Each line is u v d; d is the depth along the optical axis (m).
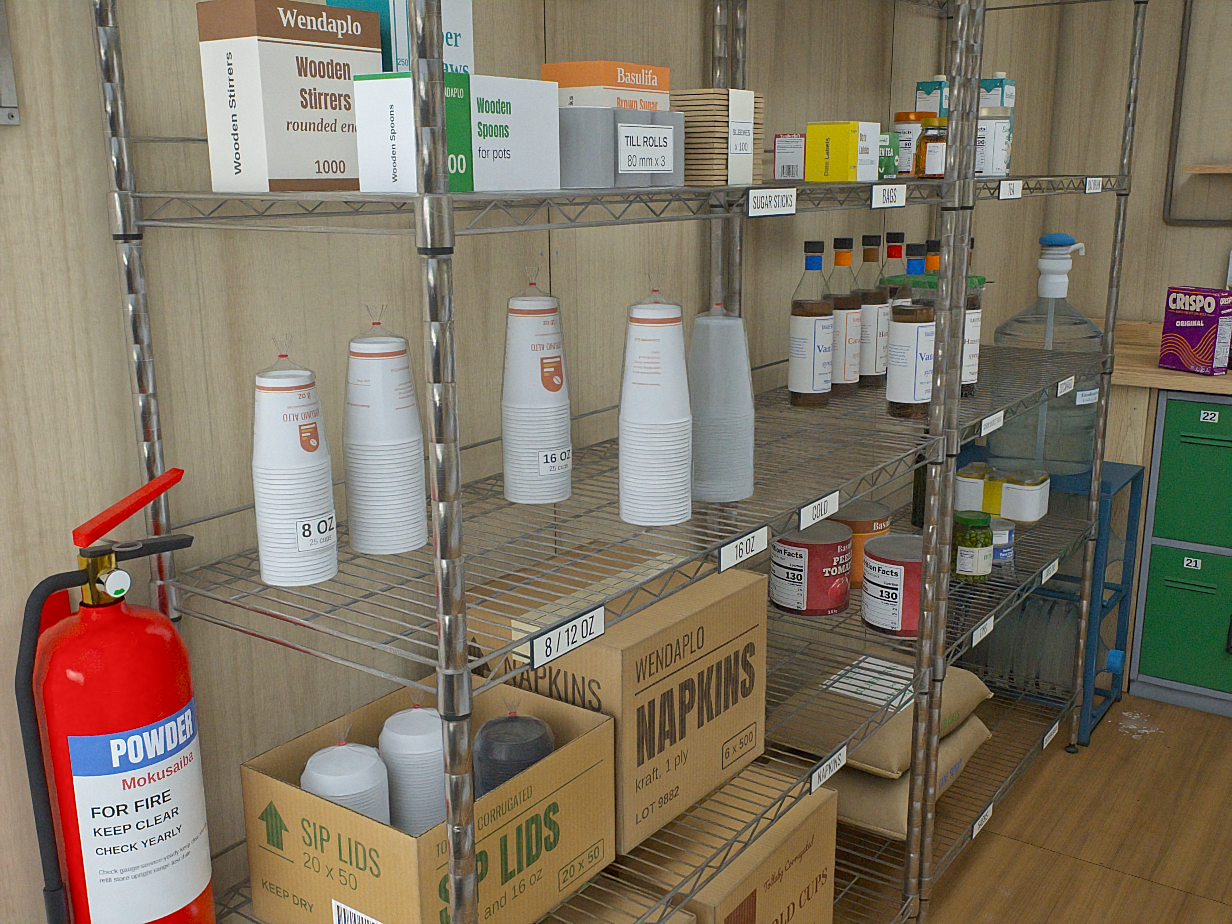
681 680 1.538
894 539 2.255
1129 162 2.678
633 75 1.552
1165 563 3.223
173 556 1.282
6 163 1.123
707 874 1.682
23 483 1.178
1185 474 3.149
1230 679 3.189
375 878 1.224
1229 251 3.455
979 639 2.245
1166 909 2.389
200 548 1.356
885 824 2.281
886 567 2.152
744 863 1.708
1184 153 3.471
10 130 1.122
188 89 1.266
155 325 1.272
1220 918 2.361
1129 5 3.475
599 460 1.807
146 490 1.175
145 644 1.132
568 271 1.831
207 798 1.411
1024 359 2.735
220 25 1.112
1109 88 3.549
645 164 1.302
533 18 1.689
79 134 1.176
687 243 2.091
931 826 2.173
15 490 1.172
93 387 1.224
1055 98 3.640
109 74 1.152
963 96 1.818
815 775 1.704
